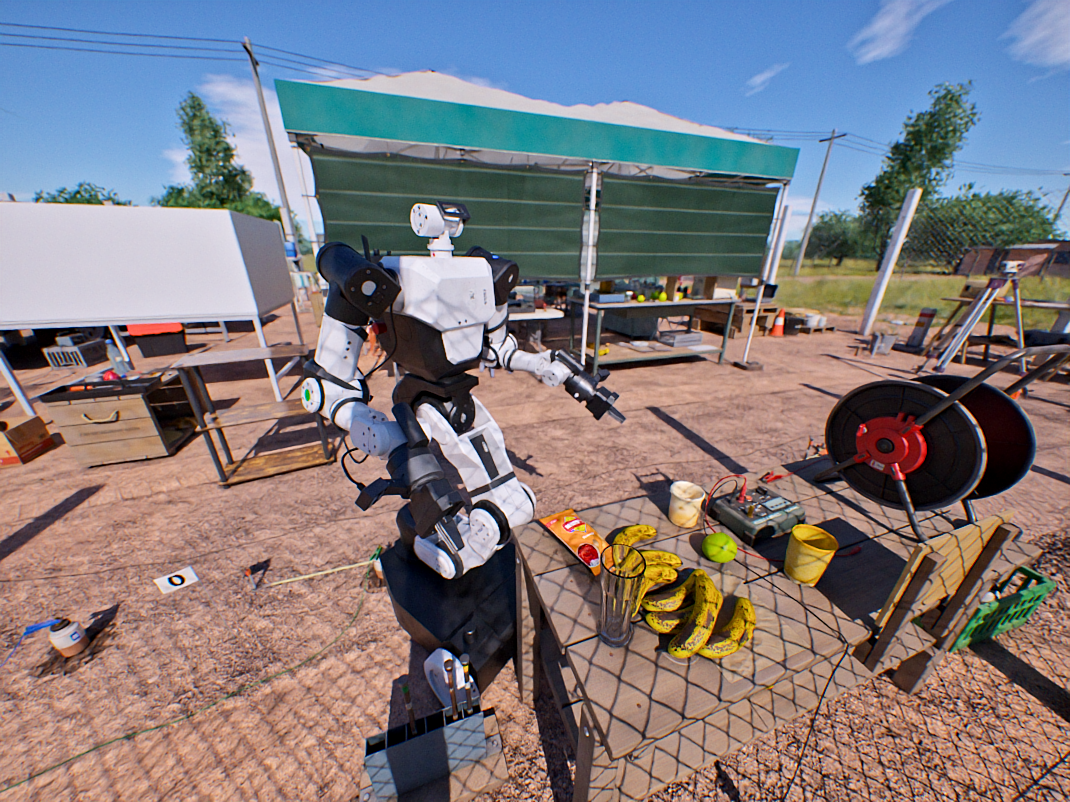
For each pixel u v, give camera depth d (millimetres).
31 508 1963
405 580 1340
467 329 953
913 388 882
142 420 2301
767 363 4698
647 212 3433
